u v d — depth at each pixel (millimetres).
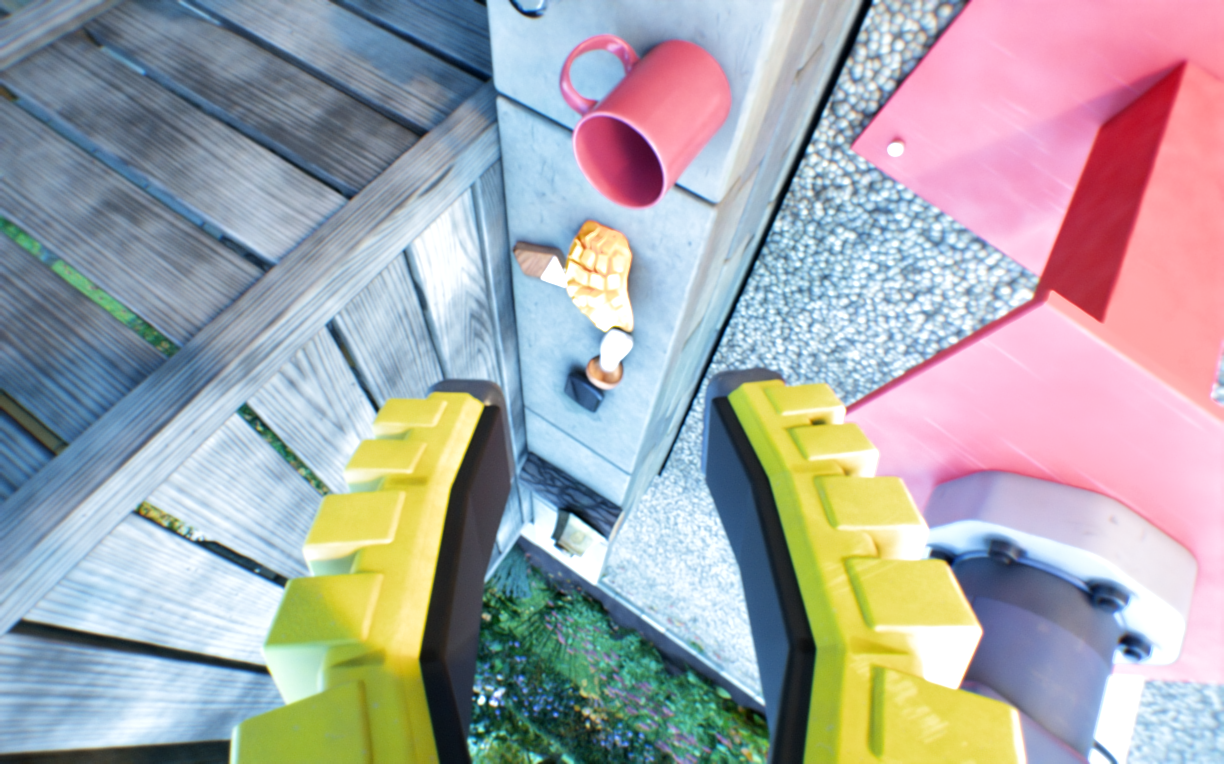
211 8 783
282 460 677
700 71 462
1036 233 895
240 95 714
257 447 628
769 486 89
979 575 446
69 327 568
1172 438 355
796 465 90
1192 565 406
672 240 649
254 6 787
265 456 647
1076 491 421
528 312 958
